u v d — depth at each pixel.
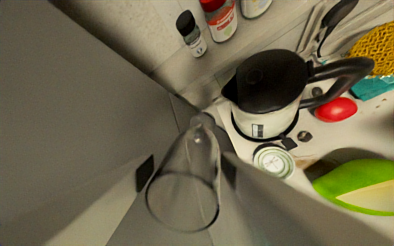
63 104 0.109
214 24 0.270
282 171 0.356
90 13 0.269
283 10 0.265
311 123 0.353
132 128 0.161
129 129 0.156
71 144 0.101
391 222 0.281
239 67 0.245
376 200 0.251
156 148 0.183
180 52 0.379
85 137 0.111
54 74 0.114
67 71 0.124
